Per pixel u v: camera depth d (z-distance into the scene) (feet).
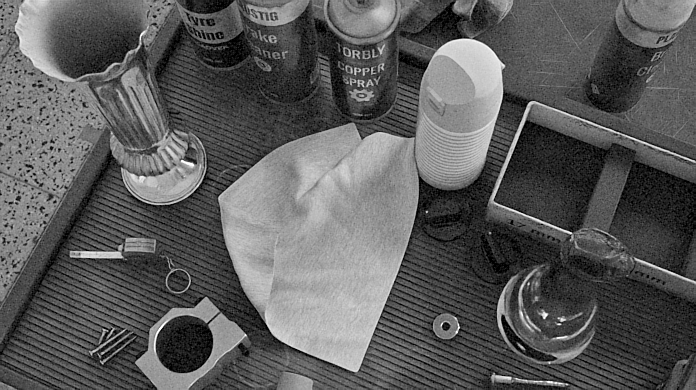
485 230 2.918
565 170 2.939
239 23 2.938
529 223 2.784
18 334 2.843
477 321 2.813
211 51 3.024
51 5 2.268
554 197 2.907
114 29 2.423
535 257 2.880
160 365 2.657
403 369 2.771
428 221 2.884
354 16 2.538
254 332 2.825
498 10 3.570
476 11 3.612
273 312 2.833
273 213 2.951
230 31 2.935
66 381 2.787
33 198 6.507
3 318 2.819
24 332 2.845
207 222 2.957
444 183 2.909
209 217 2.965
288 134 3.058
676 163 2.847
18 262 6.340
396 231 2.914
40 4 2.246
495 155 3.008
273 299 2.842
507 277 2.833
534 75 3.584
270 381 2.770
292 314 2.827
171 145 2.757
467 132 2.542
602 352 2.767
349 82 2.807
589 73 3.442
